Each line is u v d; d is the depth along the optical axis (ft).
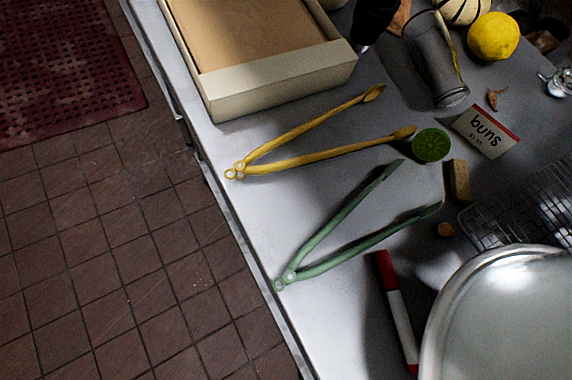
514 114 1.682
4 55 4.706
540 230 1.323
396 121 1.541
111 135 4.478
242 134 1.381
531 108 1.720
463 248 1.310
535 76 1.837
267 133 1.402
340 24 1.774
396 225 1.239
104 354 3.399
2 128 4.233
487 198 1.350
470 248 1.315
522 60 1.881
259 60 1.338
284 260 1.181
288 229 1.233
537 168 1.469
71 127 4.406
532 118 1.689
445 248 1.298
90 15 5.296
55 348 3.358
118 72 4.880
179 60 1.499
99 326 3.498
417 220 1.333
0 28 4.939
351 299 1.158
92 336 3.450
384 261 1.177
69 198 4.025
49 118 4.393
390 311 1.161
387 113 1.554
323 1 1.682
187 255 3.954
